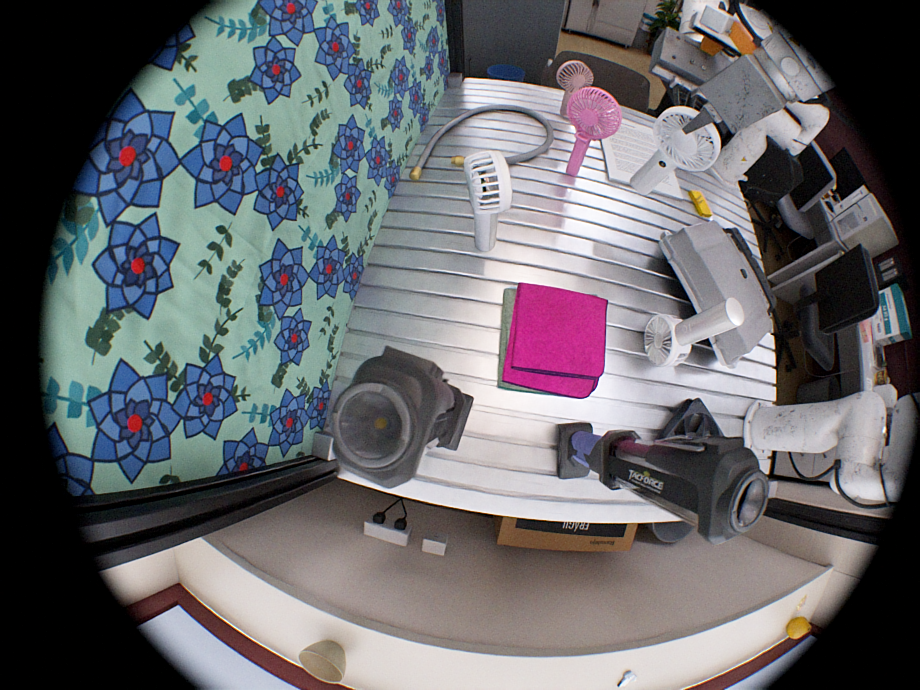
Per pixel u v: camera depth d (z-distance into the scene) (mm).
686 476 134
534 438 437
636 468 203
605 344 449
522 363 436
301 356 352
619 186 542
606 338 469
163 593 239
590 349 441
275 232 250
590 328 448
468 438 437
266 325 271
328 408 445
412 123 505
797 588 306
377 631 345
